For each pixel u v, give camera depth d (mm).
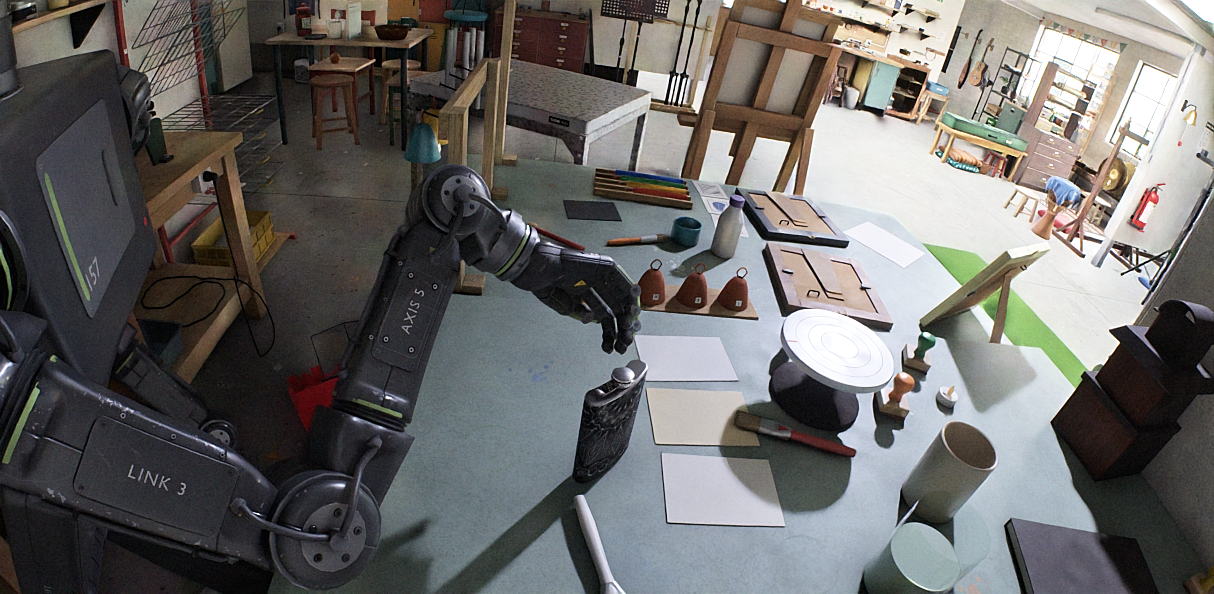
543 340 839
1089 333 3228
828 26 1720
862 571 595
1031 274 3842
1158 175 3822
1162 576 613
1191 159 3720
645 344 872
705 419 761
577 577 543
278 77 3081
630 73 5104
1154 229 4199
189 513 284
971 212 4768
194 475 288
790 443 751
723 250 1231
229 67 4069
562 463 660
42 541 383
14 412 195
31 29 960
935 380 933
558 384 769
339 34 3029
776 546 611
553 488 629
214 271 1836
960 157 6050
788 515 650
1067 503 724
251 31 4457
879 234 1554
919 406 864
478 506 589
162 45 1645
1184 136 3573
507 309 885
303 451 1551
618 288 582
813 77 1868
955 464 612
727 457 710
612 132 4468
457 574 519
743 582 567
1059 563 606
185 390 698
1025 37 7615
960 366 985
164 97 1742
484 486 612
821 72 1807
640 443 708
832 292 1168
